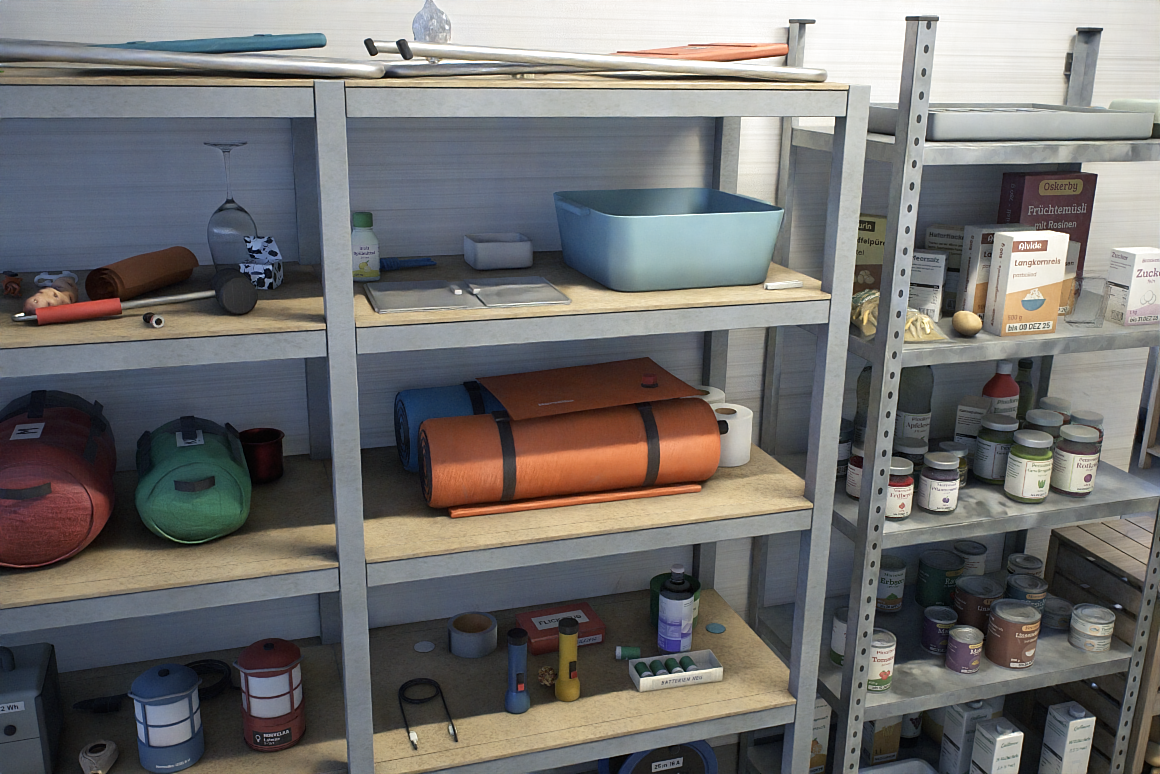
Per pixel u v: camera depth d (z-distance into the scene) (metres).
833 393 1.924
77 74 1.552
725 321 1.818
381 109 1.550
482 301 1.757
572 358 2.298
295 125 1.954
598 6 2.106
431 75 1.648
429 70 1.641
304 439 2.166
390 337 1.648
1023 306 2.093
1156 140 2.096
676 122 2.222
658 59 1.725
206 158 1.963
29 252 1.916
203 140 1.953
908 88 1.860
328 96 1.521
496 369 2.251
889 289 1.958
